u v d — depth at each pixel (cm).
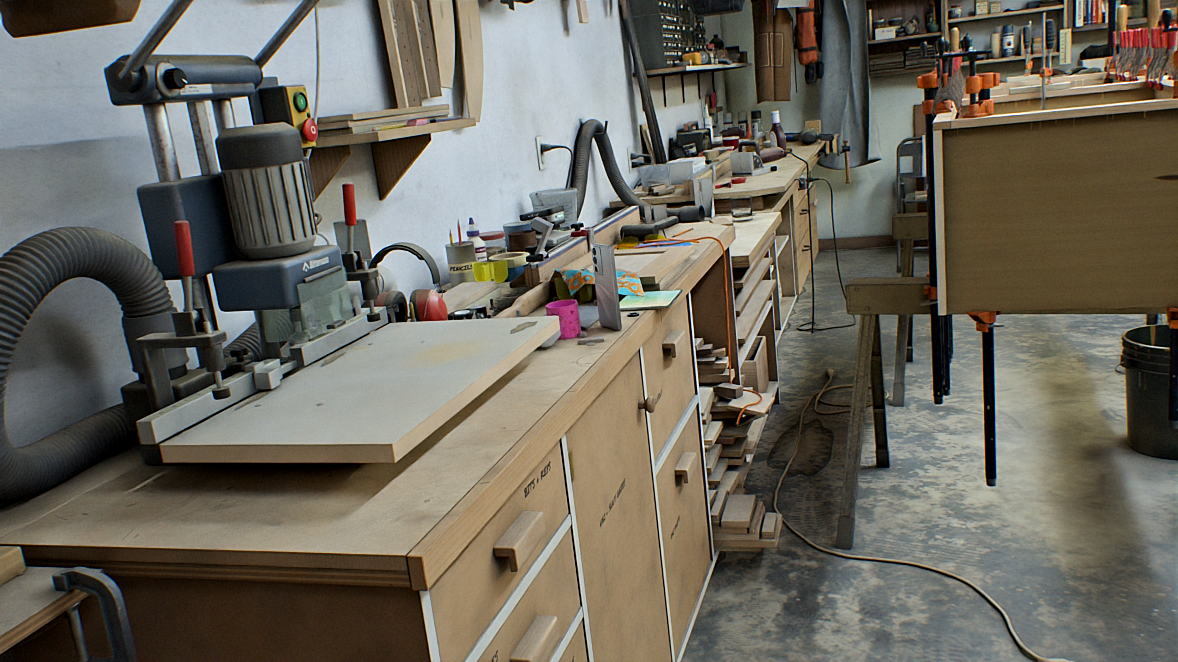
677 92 561.5
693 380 248.0
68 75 150.1
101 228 155.0
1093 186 226.4
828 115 662.5
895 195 700.3
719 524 262.1
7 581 114.0
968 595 249.5
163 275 143.7
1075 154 225.9
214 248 146.7
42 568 116.7
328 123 190.7
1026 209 232.3
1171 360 232.8
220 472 136.2
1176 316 229.1
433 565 106.2
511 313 202.6
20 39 142.4
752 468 343.9
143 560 114.7
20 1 91.2
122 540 116.9
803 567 272.3
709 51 521.4
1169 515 279.1
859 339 287.3
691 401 244.9
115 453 149.9
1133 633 226.8
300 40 208.2
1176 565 253.1
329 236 215.7
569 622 152.0
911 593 253.2
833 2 643.6
